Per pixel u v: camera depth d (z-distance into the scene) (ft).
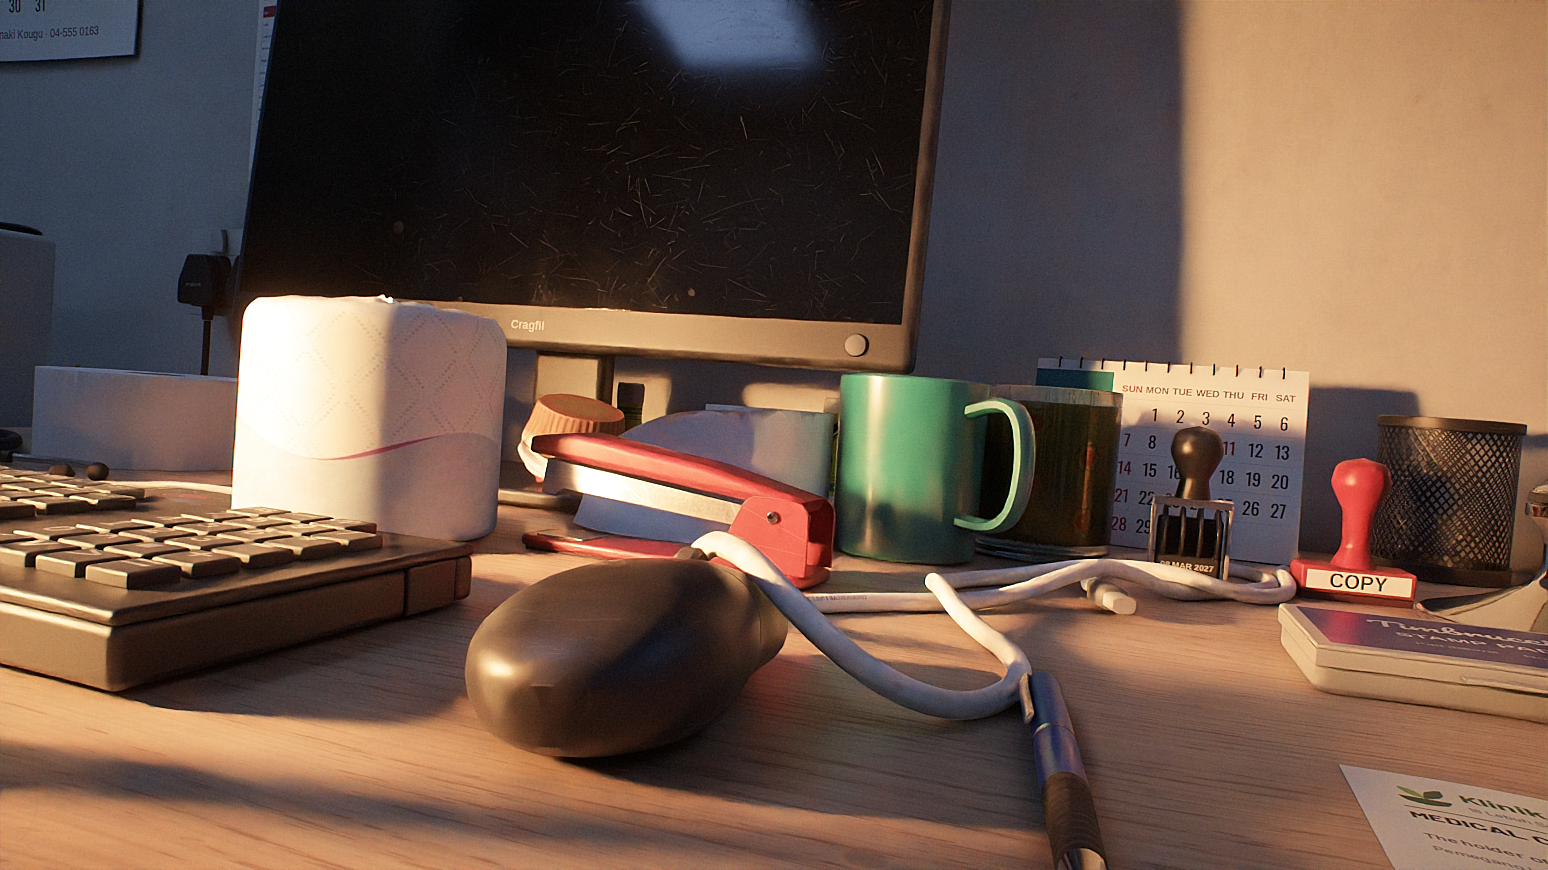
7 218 3.745
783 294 2.046
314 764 0.649
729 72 2.126
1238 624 1.357
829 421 1.746
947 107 2.568
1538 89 2.138
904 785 0.692
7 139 3.742
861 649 0.801
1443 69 2.196
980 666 1.030
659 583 0.720
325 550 0.989
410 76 2.398
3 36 3.709
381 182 2.400
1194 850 0.615
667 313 2.129
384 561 0.996
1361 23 2.251
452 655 0.927
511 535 1.649
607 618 0.674
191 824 0.546
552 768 0.675
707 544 0.914
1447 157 2.195
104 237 3.570
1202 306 2.371
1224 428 2.096
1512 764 0.818
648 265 2.152
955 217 2.563
